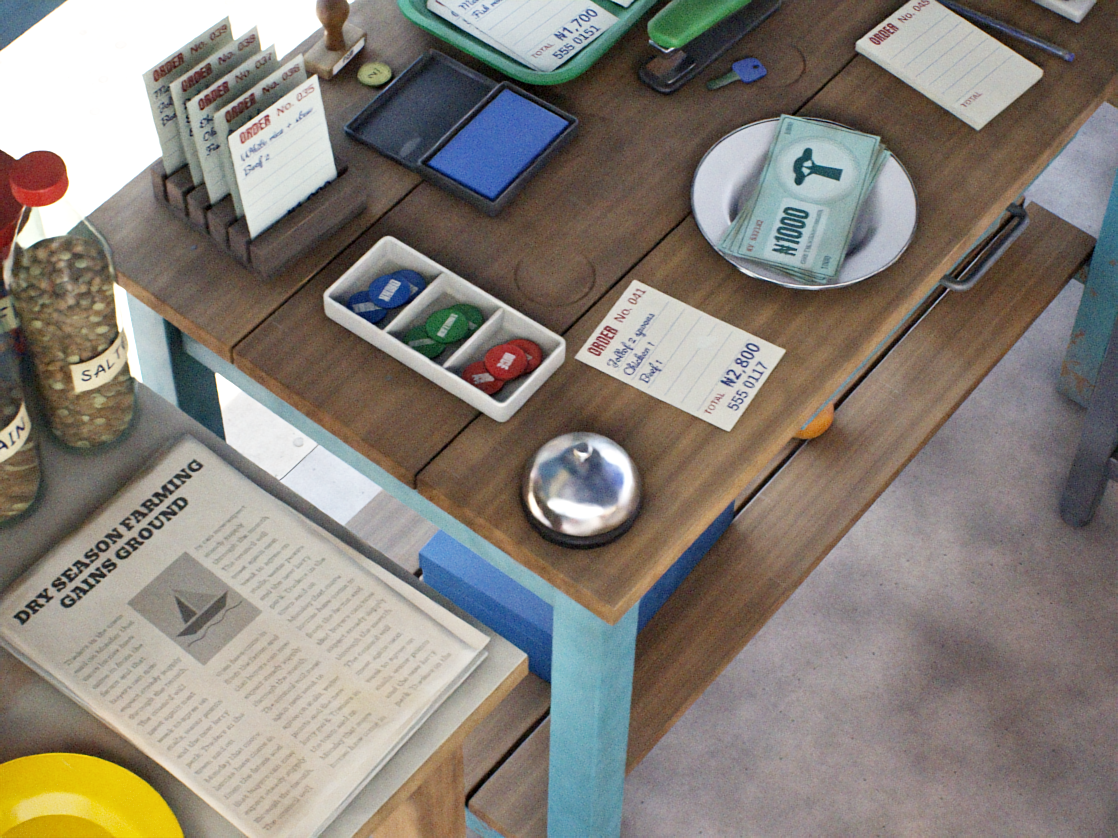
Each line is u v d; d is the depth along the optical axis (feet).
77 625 5.152
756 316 5.919
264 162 5.785
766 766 8.020
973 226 6.106
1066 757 8.057
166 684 5.074
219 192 5.946
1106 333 8.555
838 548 8.528
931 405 7.995
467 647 5.146
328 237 6.035
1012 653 8.291
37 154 4.890
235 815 4.901
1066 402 8.923
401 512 7.704
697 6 6.266
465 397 5.728
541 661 7.274
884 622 8.354
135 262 5.977
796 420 5.751
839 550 8.523
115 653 5.114
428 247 6.024
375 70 6.362
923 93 6.369
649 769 8.005
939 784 7.991
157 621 5.163
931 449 8.784
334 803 4.925
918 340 8.152
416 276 5.939
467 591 7.255
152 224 6.050
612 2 6.527
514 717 7.284
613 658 5.935
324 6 6.210
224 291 5.929
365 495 8.613
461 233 6.052
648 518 5.570
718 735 8.085
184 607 5.185
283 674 5.096
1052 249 8.402
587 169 6.185
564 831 6.700
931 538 8.560
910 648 8.296
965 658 8.276
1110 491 8.694
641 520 5.566
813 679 8.217
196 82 5.803
